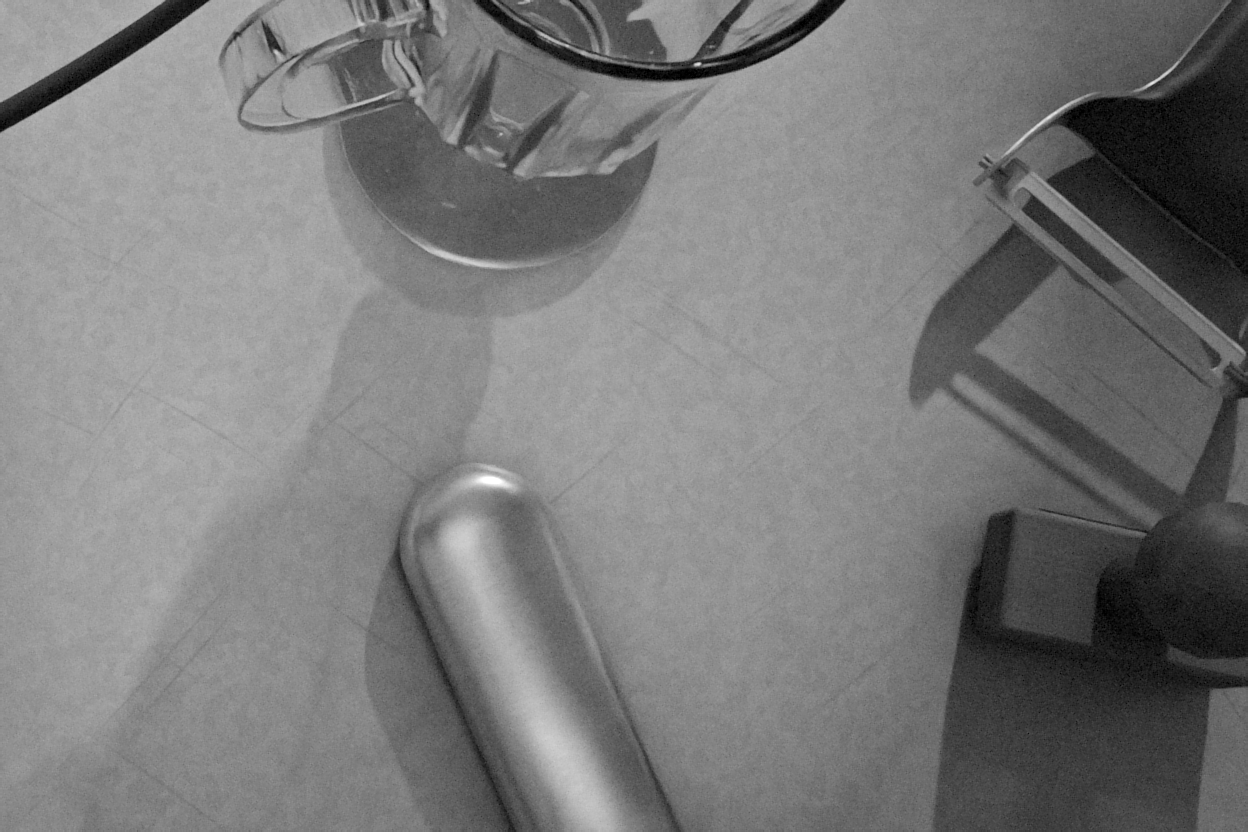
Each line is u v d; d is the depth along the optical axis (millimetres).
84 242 474
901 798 450
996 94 487
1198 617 398
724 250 477
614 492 464
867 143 484
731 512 463
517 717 438
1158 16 493
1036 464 467
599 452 466
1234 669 438
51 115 480
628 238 477
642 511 463
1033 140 485
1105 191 482
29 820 445
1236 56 470
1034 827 449
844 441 468
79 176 477
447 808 447
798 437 468
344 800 447
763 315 474
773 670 456
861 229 479
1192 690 457
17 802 445
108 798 446
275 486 462
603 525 462
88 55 350
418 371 469
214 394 466
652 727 452
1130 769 453
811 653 457
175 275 472
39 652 453
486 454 465
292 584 457
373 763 449
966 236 479
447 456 465
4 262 472
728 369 471
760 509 464
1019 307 476
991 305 476
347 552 459
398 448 465
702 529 462
